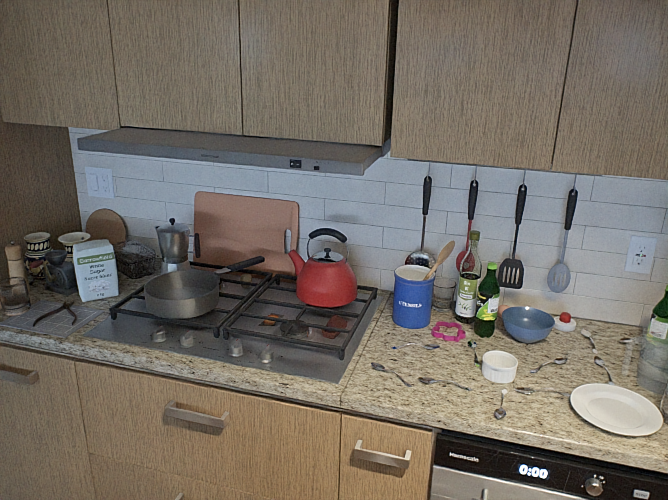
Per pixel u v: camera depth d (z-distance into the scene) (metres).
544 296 1.870
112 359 1.616
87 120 1.797
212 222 2.103
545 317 1.738
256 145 1.553
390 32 1.486
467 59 1.427
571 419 1.371
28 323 1.741
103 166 2.189
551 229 1.793
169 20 1.613
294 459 1.567
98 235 2.265
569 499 1.364
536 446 1.328
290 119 1.608
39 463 1.883
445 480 1.447
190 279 1.887
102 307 1.855
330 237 2.017
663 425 1.357
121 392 1.670
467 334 1.743
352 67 1.512
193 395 1.595
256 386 1.502
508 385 1.496
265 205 2.033
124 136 1.633
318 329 1.743
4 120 1.887
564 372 1.560
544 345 1.692
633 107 1.359
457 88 1.456
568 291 1.842
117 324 1.744
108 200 2.234
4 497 1.999
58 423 1.792
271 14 1.527
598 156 1.415
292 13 1.510
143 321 1.765
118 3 1.639
